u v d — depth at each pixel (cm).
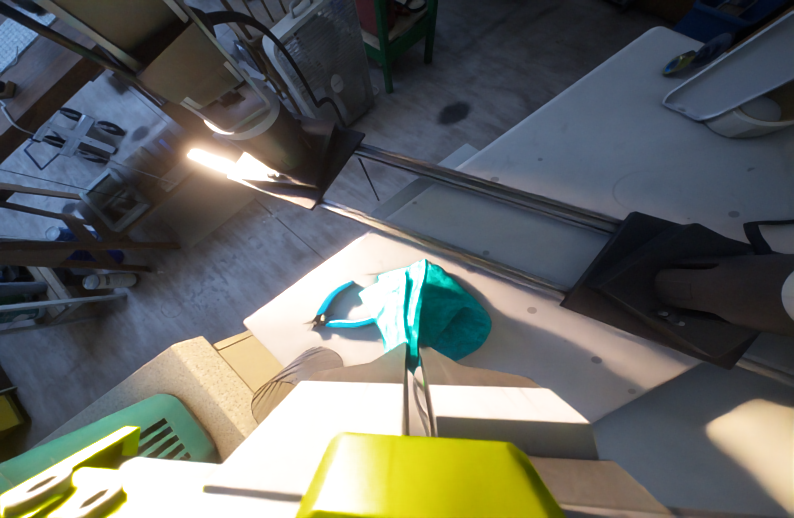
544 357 21.8
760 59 16.5
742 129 19.6
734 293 13.0
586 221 20.5
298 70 20.3
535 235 22.9
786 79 16.5
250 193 129.0
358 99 108.4
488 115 108.7
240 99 16.9
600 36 102.7
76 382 139.7
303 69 82.4
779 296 11.4
